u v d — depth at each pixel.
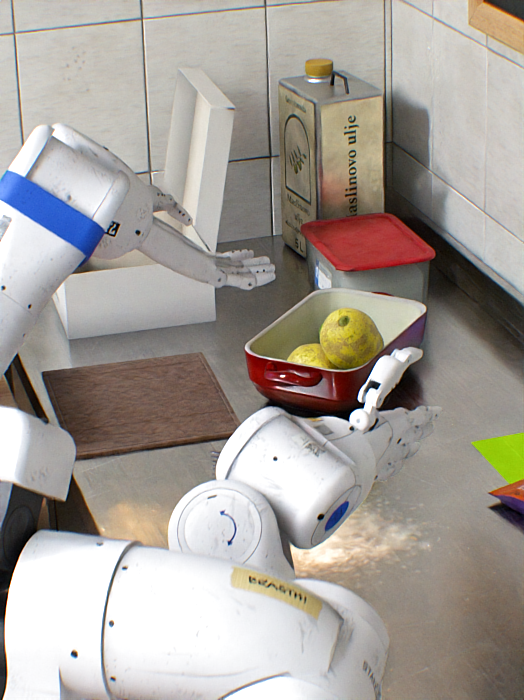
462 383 2.372
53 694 1.058
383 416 1.484
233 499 1.325
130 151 2.800
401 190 2.925
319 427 1.405
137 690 1.052
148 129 2.796
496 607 1.860
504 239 2.544
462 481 2.120
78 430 2.269
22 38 2.674
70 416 2.307
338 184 2.712
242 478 1.355
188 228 2.710
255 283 1.714
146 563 1.059
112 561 1.058
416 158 2.835
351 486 1.343
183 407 2.322
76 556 1.064
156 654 1.033
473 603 1.869
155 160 2.818
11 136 2.730
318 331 2.465
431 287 2.689
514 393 2.339
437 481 2.122
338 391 2.243
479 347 2.479
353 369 2.232
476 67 2.543
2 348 1.467
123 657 1.039
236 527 1.317
